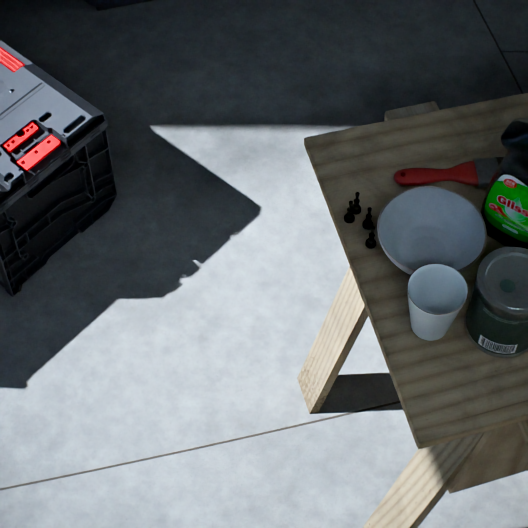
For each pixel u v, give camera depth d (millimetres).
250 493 2328
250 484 2339
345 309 2200
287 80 2943
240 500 2319
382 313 1699
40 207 2500
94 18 3074
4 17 3082
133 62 2981
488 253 1756
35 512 2302
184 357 2502
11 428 2406
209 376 2476
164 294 2590
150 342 2523
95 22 3065
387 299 1712
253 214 2711
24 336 2531
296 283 2605
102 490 2330
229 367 2488
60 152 2417
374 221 1790
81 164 2511
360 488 2332
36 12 3091
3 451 2377
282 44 3014
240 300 2581
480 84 2937
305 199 2734
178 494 2326
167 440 2393
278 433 2402
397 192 1821
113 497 2322
